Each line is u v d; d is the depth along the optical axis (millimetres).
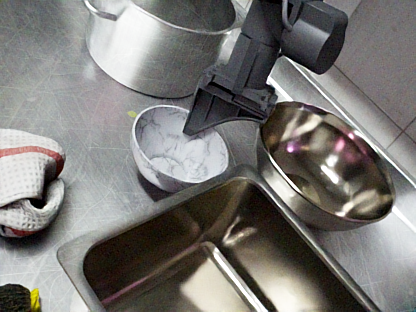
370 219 663
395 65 777
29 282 464
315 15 522
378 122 822
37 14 756
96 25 707
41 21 748
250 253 550
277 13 553
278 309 541
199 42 683
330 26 513
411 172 801
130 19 657
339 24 519
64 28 761
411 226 793
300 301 518
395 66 778
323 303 498
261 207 525
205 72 599
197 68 727
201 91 622
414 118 776
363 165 745
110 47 698
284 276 525
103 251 407
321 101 860
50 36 733
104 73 728
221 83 586
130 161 628
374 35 790
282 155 755
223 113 625
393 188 684
